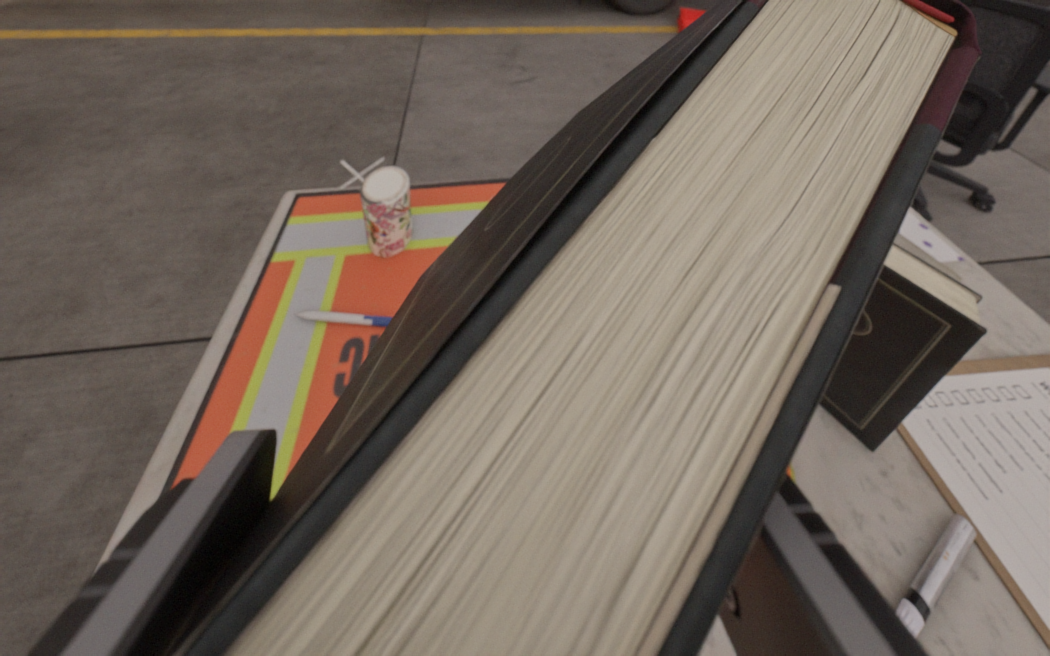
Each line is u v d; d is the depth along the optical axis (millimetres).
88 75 2156
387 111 2009
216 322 1131
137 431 924
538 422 54
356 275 579
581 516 51
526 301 61
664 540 51
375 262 598
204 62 2327
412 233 639
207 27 2716
